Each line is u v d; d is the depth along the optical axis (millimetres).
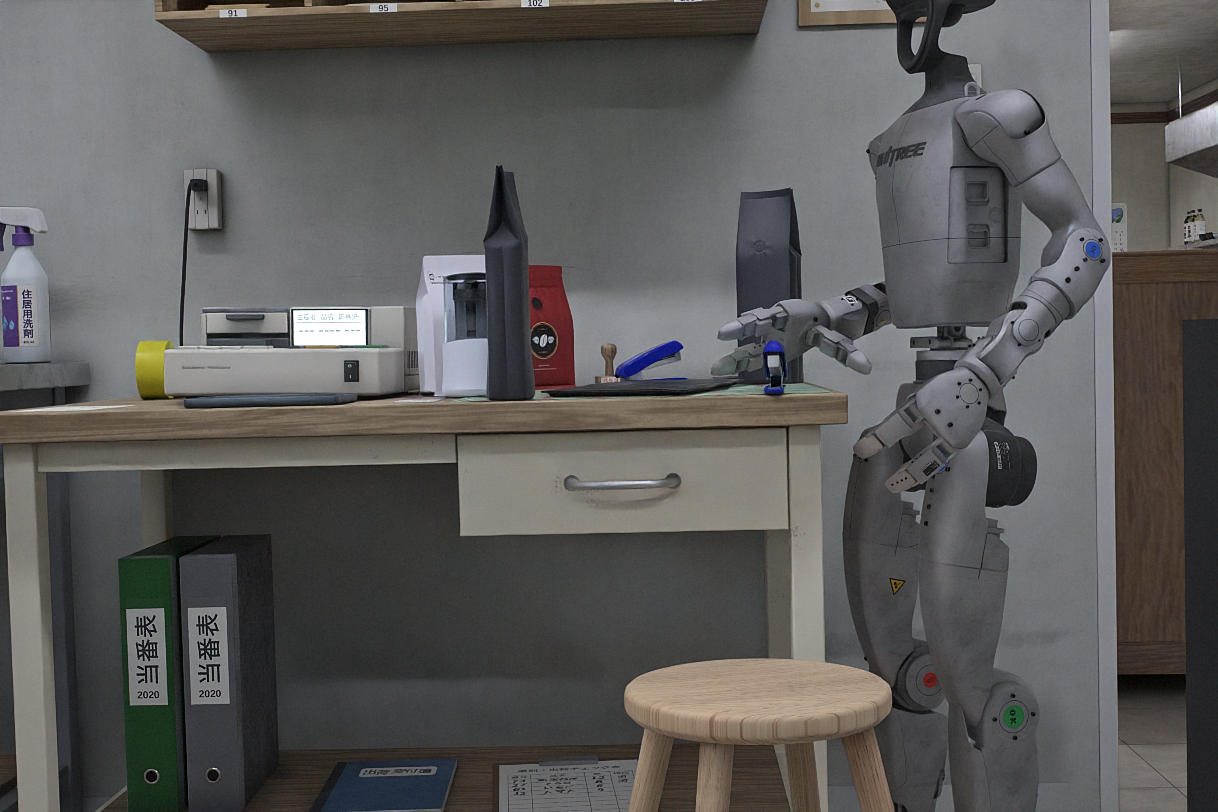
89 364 2579
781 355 1978
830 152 2520
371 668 2584
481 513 1974
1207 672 1104
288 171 2553
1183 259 3427
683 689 1710
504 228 1942
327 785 2256
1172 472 3456
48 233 2572
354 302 2559
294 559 2581
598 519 1969
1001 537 2537
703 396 1926
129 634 2161
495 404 1923
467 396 2083
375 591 2578
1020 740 1936
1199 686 1112
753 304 2324
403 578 2576
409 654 2581
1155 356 3447
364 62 2541
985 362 1817
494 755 2443
